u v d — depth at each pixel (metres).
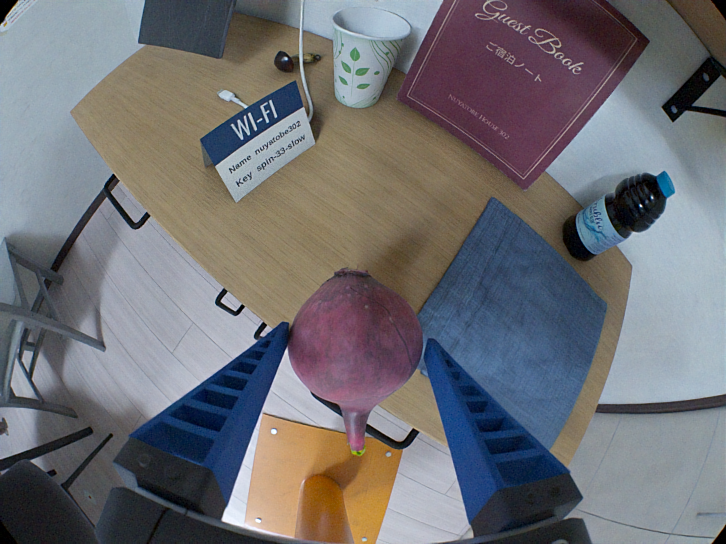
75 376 0.785
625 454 0.506
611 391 0.648
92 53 0.471
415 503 0.888
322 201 0.278
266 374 0.116
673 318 0.321
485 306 0.268
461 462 0.087
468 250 0.283
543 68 0.206
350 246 0.270
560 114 0.229
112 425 0.774
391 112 0.324
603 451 0.605
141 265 0.981
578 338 0.275
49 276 0.769
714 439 0.189
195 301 0.985
